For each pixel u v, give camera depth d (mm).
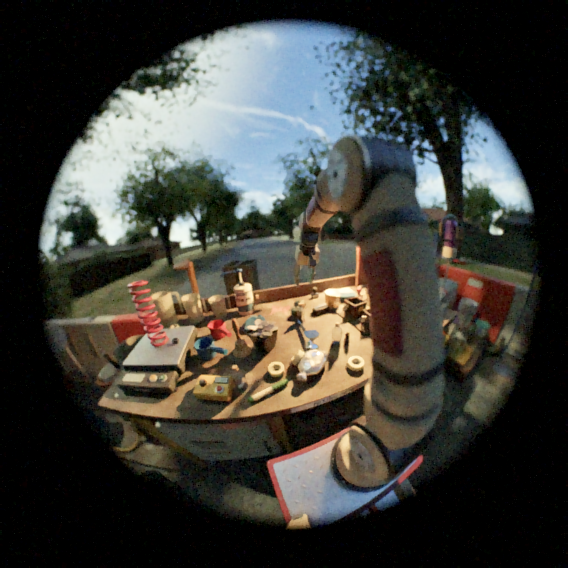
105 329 812
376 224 125
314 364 436
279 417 393
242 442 429
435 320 99
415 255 105
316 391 373
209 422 278
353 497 103
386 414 107
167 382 334
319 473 173
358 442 128
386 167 111
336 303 853
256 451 487
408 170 113
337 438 258
